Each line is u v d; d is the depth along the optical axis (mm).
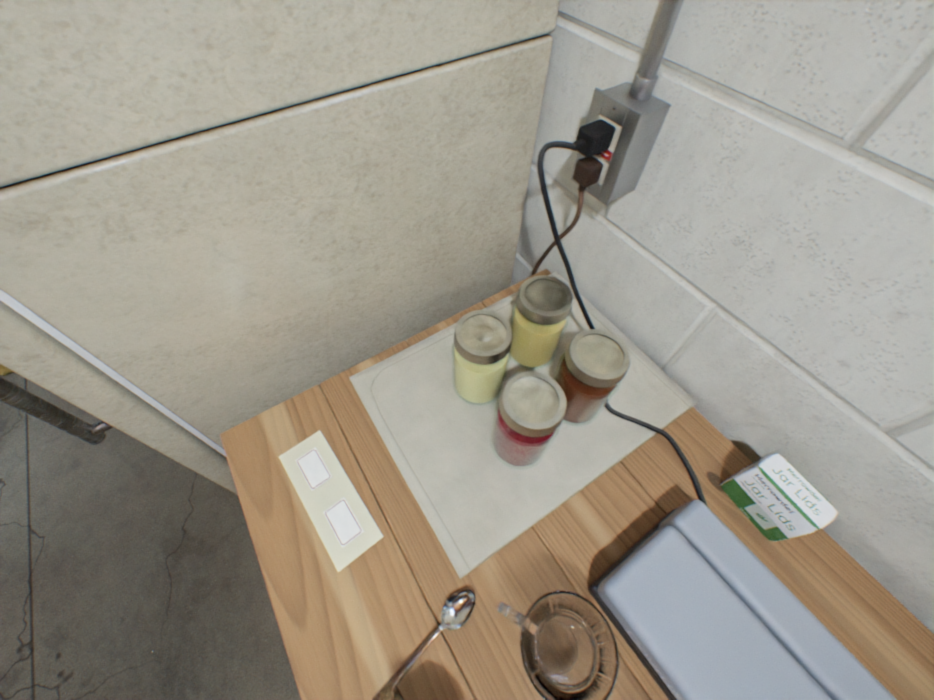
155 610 1159
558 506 498
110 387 490
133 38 292
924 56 278
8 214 323
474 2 403
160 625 1139
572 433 552
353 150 444
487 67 461
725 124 399
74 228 354
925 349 344
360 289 605
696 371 569
